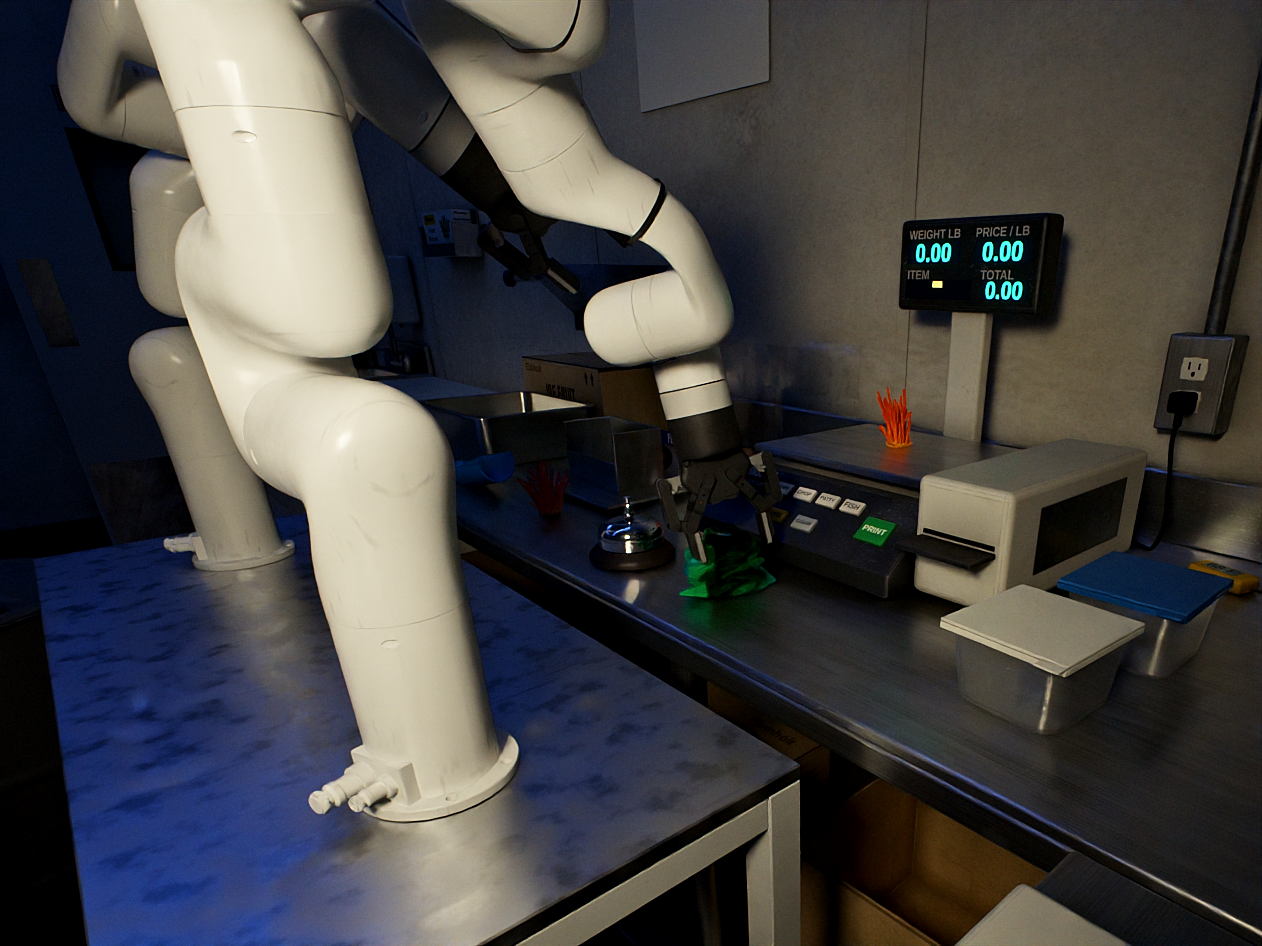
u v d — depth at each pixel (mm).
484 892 507
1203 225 964
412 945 466
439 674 554
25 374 3404
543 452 1536
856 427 1223
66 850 1345
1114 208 1032
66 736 674
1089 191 1048
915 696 682
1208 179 946
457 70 518
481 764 605
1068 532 851
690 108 1545
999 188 1137
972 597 815
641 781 621
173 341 950
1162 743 615
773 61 1364
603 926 540
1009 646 601
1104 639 610
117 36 718
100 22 710
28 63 3035
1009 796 550
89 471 3519
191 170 891
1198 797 551
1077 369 1132
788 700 703
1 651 1231
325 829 563
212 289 453
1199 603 679
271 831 561
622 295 702
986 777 571
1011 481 793
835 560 892
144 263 913
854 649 767
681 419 806
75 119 791
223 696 740
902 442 1069
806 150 1369
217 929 476
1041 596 692
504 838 556
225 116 395
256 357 518
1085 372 1125
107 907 492
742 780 623
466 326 2606
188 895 502
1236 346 936
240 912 489
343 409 465
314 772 628
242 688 755
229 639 856
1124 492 927
